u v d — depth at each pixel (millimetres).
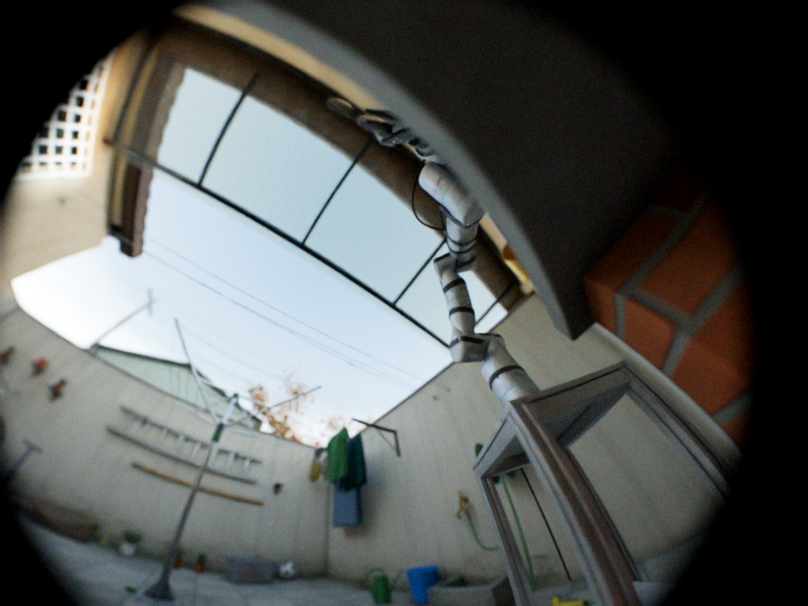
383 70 90
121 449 1591
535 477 1085
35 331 1231
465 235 544
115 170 919
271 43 532
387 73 92
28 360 1053
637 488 558
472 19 55
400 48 78
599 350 1050
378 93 118
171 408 2381
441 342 2169
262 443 3026
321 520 2678
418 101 107
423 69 89
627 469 647
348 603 1046
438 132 129
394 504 1970
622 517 550
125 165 931
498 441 383
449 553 1235
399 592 1248
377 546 1803
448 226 550
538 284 251
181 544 1419
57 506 700
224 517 1943
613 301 172
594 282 189
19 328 1030
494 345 647
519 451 511
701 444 115
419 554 1415
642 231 137
